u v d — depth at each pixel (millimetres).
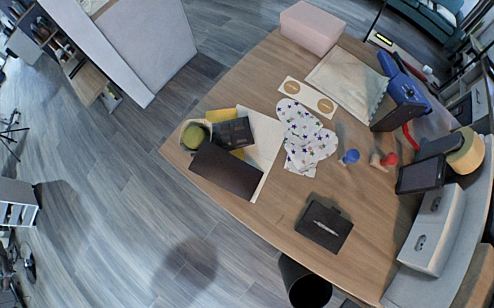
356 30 1674
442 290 159
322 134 383
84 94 1025
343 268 308
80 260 1080
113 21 767
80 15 560
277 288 1049
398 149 372
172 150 388
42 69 1876
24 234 1102
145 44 1083
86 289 1000
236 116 402
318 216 326
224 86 428
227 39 1639
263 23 1698
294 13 403
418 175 284
